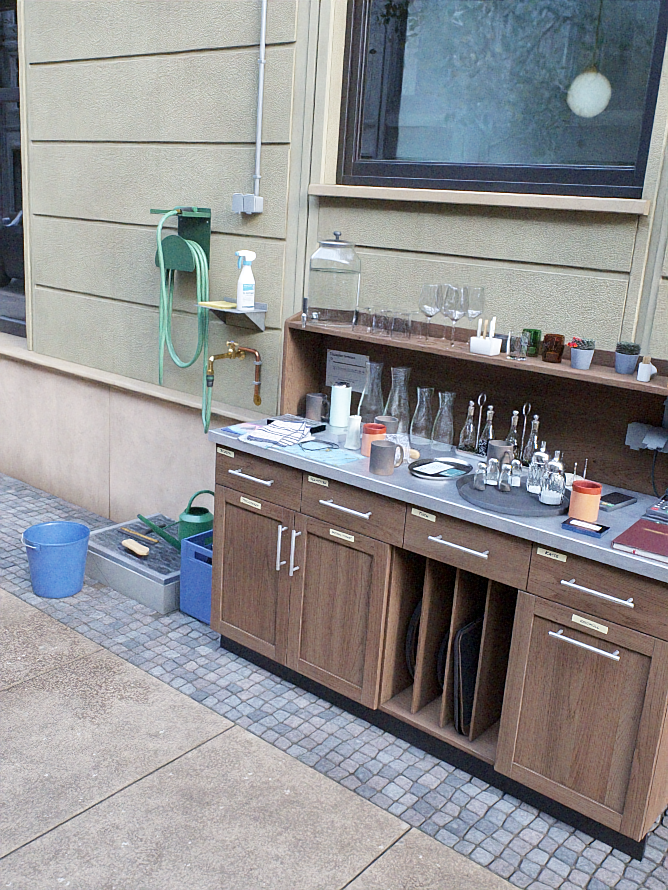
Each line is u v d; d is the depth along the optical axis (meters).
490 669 2.706
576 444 2.854
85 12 4.178
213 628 3.345
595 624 2.321
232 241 3.814
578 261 2.838
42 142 4.584
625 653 2.288
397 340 2.994
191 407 4.090
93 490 4.763
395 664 2.908
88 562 3.979
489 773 2.701
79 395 4.696
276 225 3.637
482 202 2.979
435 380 3.160
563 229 2.852
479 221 3.040
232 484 3.138
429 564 2.708
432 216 3.156
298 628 3.047
